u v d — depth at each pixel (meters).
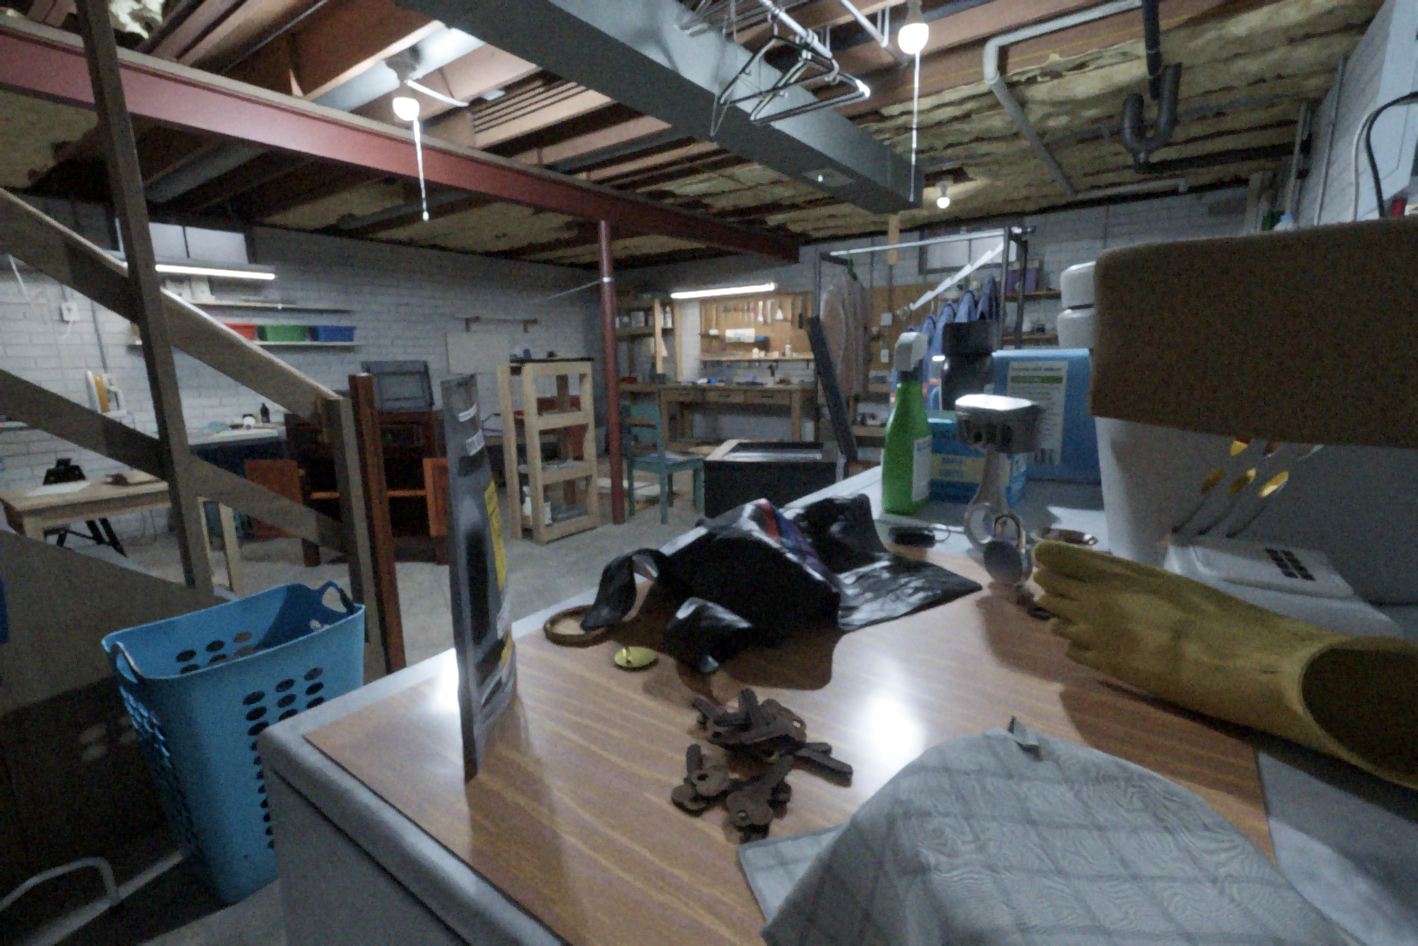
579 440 7.240
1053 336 4.913
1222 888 0.177
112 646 1.355
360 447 2.028
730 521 0.567
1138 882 0.181
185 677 1.275
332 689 1.529
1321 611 0.413
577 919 0.261
